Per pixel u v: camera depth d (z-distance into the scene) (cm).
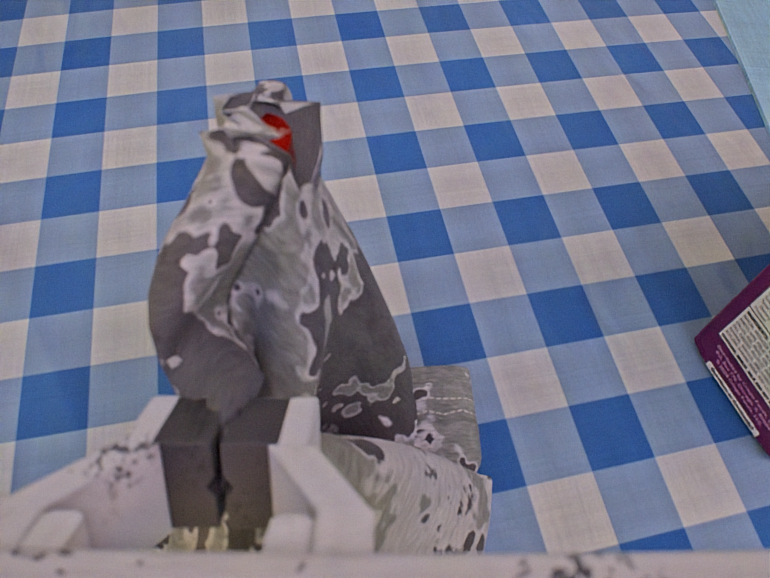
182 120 32.8
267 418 10.0
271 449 9.2
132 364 25.2
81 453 23.1
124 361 25.2
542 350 26.5
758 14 40.4
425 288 27.8
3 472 22.6
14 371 24.7
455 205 30.5
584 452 24.1
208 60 35.5
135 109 33.1
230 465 9.5
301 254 12.0
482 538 21.1
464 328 26.8
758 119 35.2
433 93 34.8
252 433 9.6
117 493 8.7
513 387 25.5
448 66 36.2
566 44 37.9
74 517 7.5
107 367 25.1
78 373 24.8
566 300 27.9
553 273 28.6
